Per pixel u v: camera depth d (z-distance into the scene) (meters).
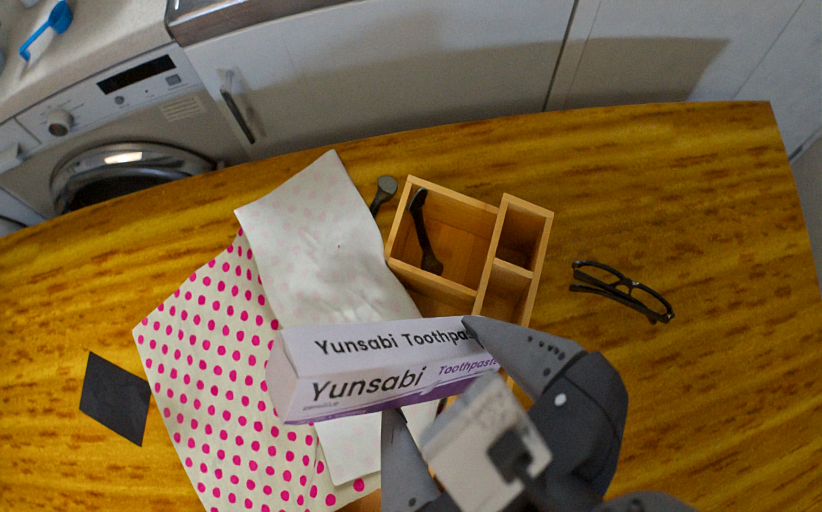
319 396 0.277
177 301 0.604
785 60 0.761
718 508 0.517
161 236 0.629
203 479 0.553
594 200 0.617
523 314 0.468
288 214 0.624
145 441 0.566
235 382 0.580
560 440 0.214
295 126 0.823
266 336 0.592
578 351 0.253
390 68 0.729
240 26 0.583
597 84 0.834
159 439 0.566
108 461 0.559
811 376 0.545
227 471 0.555
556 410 0.228
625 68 0.793
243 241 0.598
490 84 0.802
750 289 0.581
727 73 0.812
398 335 0.325
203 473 0.554
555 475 0.196
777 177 0.617
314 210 0.625
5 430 0.568
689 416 0.548
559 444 0.213
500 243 0.597
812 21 0.638
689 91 0.871
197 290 0.603
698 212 0.609
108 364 0.590
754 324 0.569
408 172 0.634
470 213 0.554
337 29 0.632
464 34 0.681
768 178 0.617
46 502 0.543
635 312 0.582
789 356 0.555
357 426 0.494
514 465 0.149
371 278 0.553
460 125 0.647
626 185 0.621
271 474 0.553
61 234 0.639
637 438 0.547
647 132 0.638
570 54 0.743
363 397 0.302
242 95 0.716
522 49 0.726
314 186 0.632
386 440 0.310
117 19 0.549
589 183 0.623
